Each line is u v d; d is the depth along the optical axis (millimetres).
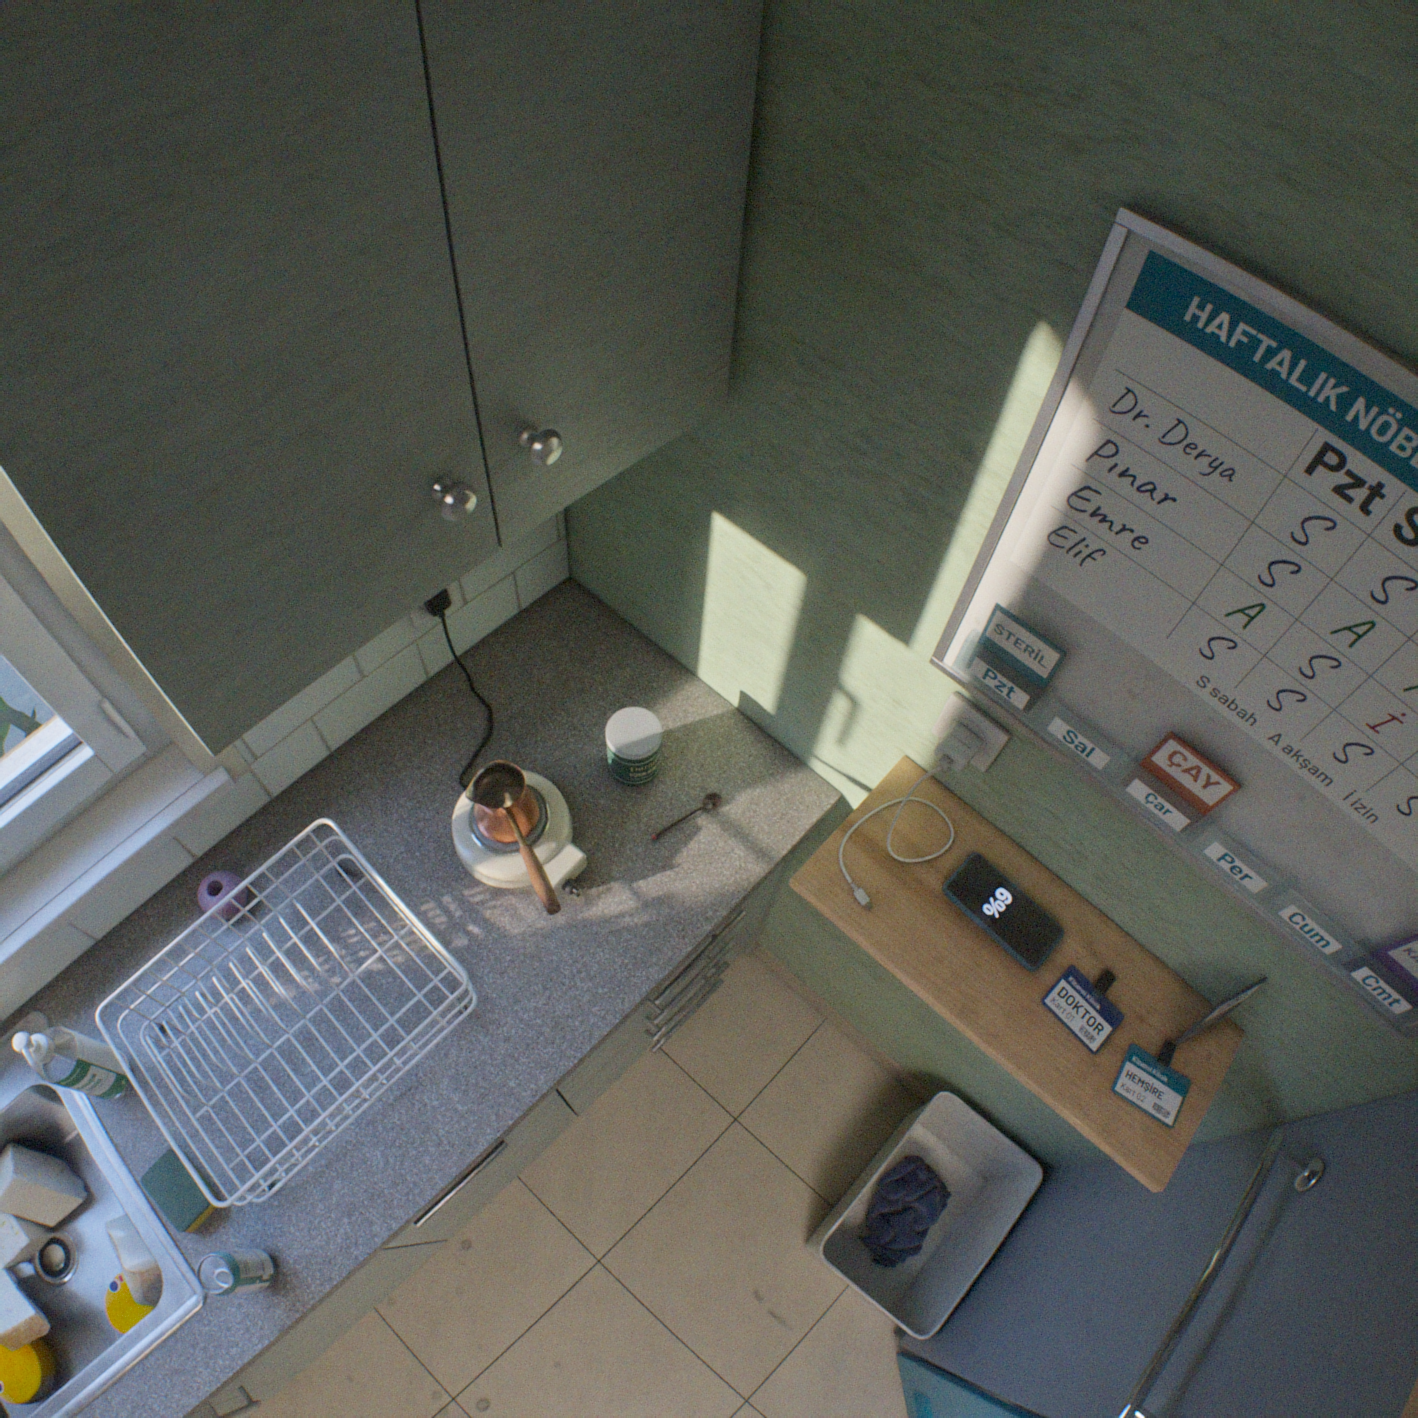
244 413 472
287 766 1196
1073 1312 1016
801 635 1092
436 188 468
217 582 535
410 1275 1581
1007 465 698
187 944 1080
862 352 735
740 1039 1916
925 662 945
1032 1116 1472
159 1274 889
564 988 1084
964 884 972
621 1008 1073
